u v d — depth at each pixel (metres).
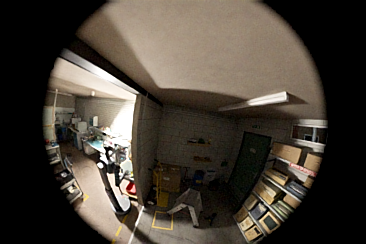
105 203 0.607
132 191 1.180
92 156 1.681
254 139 1.581
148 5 0.065
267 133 1.189
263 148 1.240
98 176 1.138
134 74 0.532
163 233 0.495
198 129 2.273
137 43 0.221
